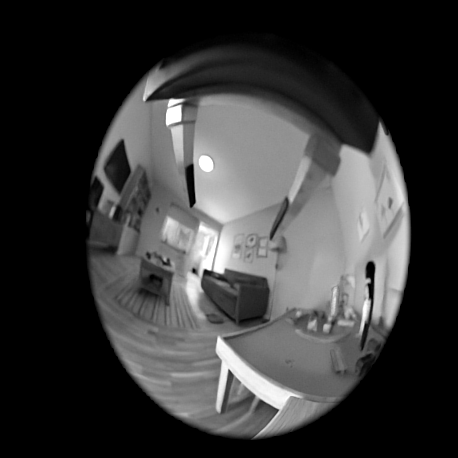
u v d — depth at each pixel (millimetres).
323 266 1374
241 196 2801
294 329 409
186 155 51
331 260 1286
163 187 2777
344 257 1076
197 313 1221
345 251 1017
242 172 2072
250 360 190
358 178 343
